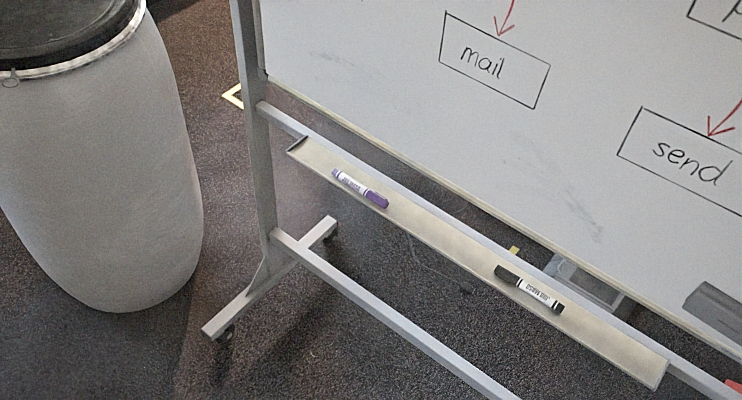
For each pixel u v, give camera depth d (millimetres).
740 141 756
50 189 1431
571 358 1930
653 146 834
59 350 1844
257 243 2132
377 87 1111
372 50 1063
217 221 2181
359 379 1844
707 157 795
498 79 931
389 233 2194
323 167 1283
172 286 1921
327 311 1982
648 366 1042
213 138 2437
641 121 824
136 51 1375
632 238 950
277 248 1835
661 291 977
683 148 809
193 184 1788
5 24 1280
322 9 1081
